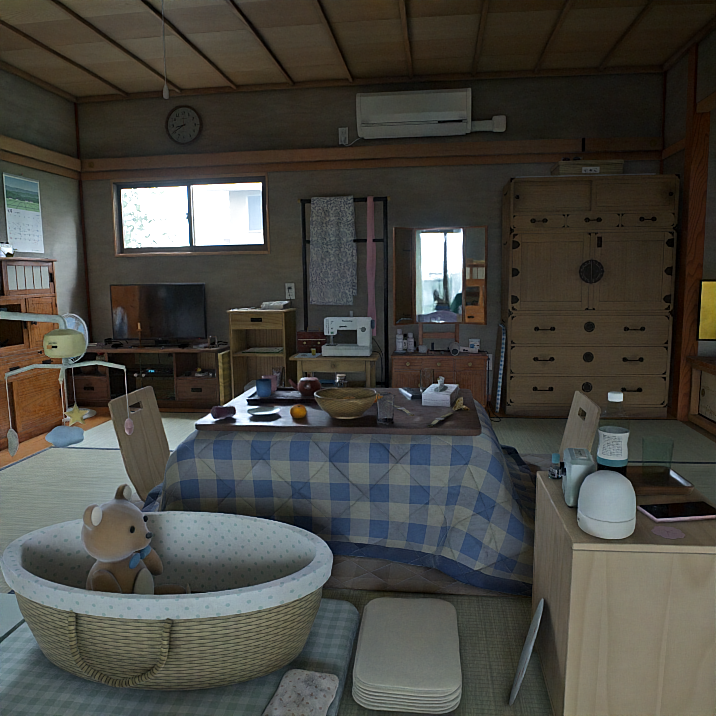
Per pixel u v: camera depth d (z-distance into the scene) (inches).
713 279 142.46
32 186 161.06
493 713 49.80
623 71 158.69
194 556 64.54
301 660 54.50
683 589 40.95
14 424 133.99
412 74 162.01
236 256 180.60
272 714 46.21
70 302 179.39
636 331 150.53
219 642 48.60
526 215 149.96
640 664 42.10
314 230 172.75
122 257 185.20
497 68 160.48
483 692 52.44
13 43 136.22
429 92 159.11
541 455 121.30
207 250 182.14
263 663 50.99
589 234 148.66
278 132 173.82
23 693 49.84
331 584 71.25
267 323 167.31
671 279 147.72
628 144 160.73
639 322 150.13
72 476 112.54
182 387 169.00
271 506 82.56
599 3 121.09
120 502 56.54
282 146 174.25
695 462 115.73
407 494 79.37
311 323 180.60
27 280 137.34
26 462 121.44
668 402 157.94
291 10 123.70
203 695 49.70
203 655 48.71
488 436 82.54
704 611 40.98
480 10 124.66
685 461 116.54
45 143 166.49
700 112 139.80
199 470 81.82
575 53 149.32
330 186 174.15
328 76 165.75
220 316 183.88
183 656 48.51
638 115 160.97
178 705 48.56
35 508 96.56
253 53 147.51
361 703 50.27
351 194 173.73
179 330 176.13
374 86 168.64
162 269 184.11
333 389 92.86
